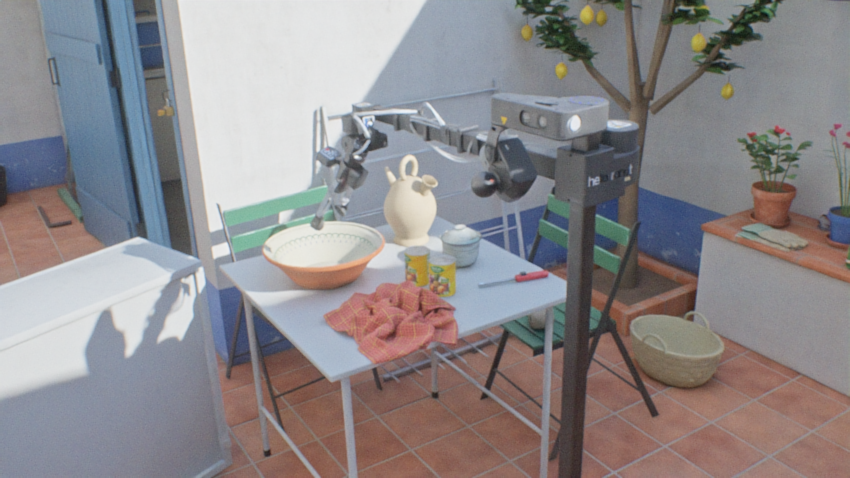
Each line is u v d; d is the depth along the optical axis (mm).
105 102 3919
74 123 4431
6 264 4391
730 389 3021
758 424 2806
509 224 3896
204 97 2886
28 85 5478
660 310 3505
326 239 2468
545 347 2334
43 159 5679
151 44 5439
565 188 1394
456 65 3443
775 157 3469
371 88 3250
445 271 2181
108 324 2211
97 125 4115
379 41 3204
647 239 4250
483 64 3519
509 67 3603
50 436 2138
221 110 2936
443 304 2108
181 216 5053
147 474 2429
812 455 2631
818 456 2625
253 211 2839
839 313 2901
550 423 2855
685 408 2914
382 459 2689
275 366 3284
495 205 3810
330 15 3055
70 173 5698
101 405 2247
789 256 3008
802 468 2571
